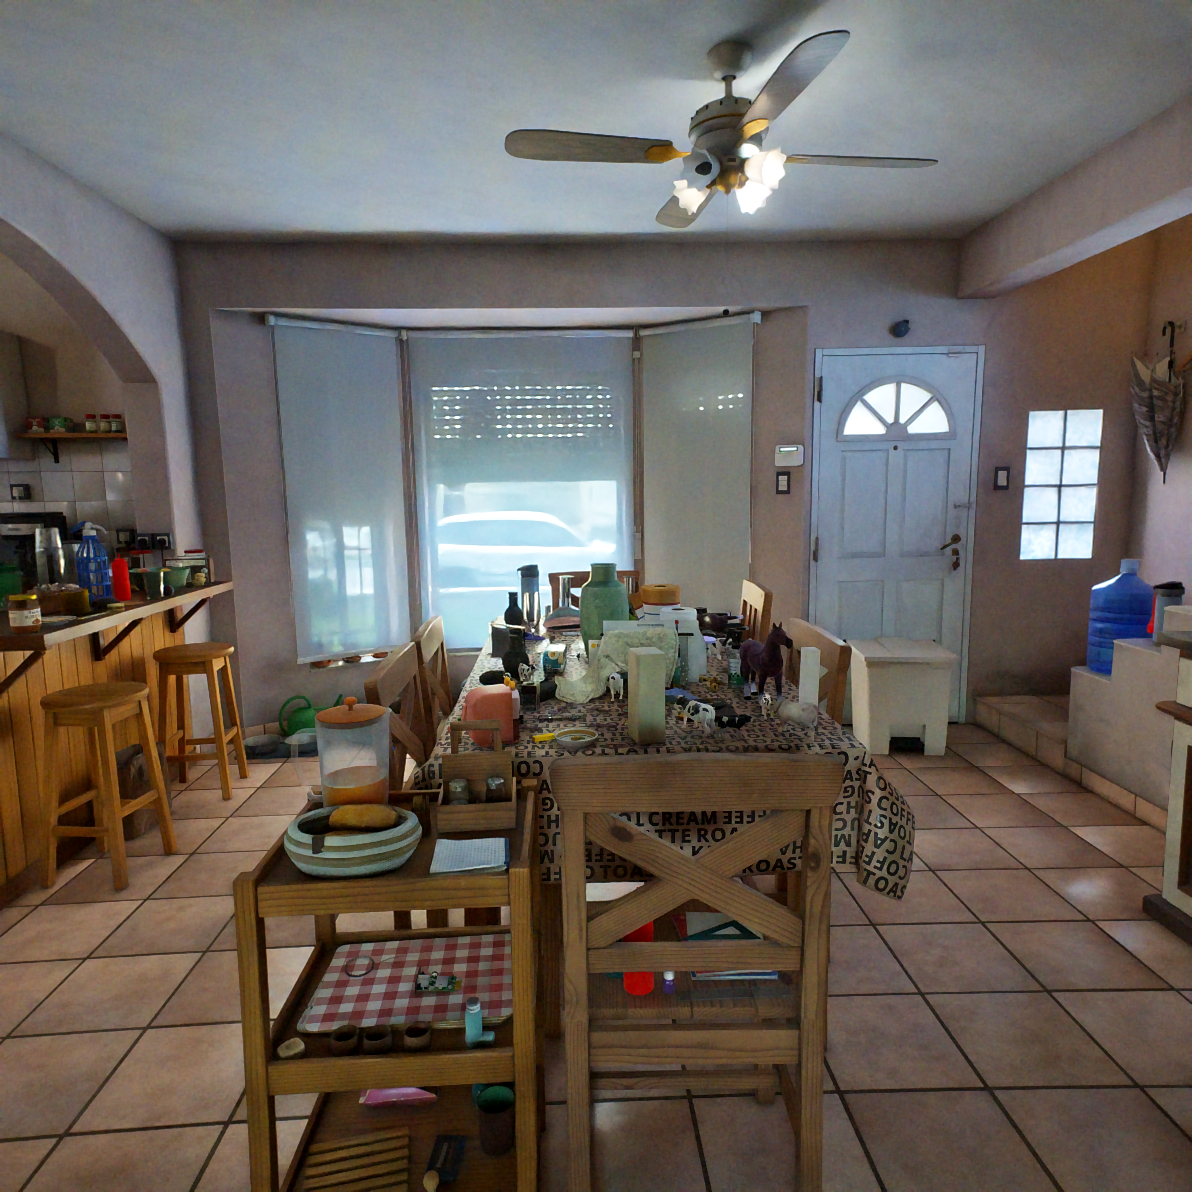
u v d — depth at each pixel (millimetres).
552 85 2533
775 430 4423
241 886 1277
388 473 4741
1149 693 3258
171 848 3111
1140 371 4111
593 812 1325
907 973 2304
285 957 2425
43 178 3084
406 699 2224
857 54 2397
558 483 4854
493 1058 1341
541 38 2274
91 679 3277
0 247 3070
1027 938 2473
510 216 3730
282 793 3709
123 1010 2210
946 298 4271
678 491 4740
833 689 2236
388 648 4845
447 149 2994
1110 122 2923
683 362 4622
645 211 3690
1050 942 2453
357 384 4580
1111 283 4296
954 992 2221
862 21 2231
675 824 1830
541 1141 1740
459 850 1418
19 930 2626
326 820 1453
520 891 1298
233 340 4214
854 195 3552
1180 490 4117
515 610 3366
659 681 1846
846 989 2230
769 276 4219
